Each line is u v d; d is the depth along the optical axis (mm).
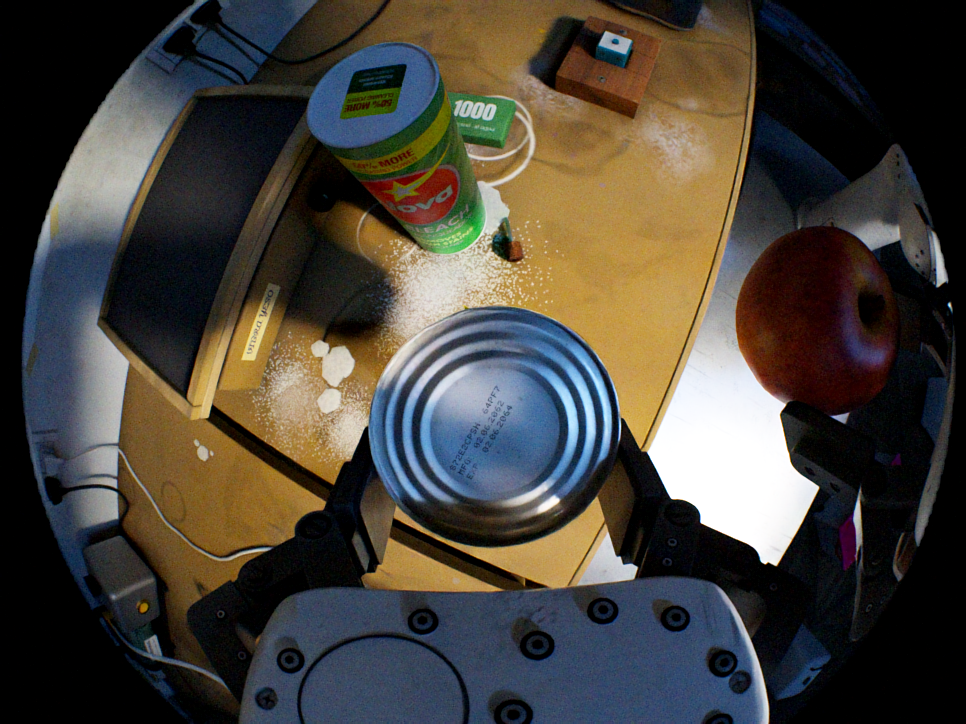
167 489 362
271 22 318
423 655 54
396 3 334
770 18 815
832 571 1004
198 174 248
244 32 291
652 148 301
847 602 970
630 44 261
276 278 297
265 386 341
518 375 115
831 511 949
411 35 330
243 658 58
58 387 245
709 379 454
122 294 259
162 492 363
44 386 213
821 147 1027
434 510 116
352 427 329
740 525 444
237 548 347
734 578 75
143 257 255
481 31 321
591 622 59
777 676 771
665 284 300
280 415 339
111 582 253
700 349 456
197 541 356
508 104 300
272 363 340
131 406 372
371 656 53
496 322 114
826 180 425
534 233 313
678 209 298
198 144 250
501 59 318
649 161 301
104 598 233
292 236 293
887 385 990
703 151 295
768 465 441
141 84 195
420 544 337
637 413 302
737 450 447
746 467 445
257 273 273
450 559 332
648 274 302
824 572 1011
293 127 236
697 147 295
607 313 306
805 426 95
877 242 291
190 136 252
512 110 301
